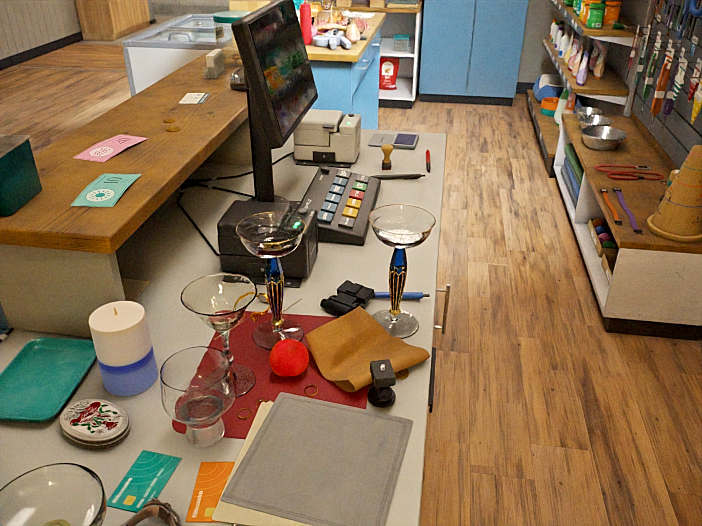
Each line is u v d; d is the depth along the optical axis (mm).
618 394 2179
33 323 986
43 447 786
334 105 2913
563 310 2622
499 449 1959
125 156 1116
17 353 948
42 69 6224
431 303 1070
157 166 1075
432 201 1430
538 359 2343
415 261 1193
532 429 2033
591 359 2344
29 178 947
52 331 988
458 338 2452
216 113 1340
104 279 917
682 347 2409
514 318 2571
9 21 6242
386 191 1477
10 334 989
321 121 1575
